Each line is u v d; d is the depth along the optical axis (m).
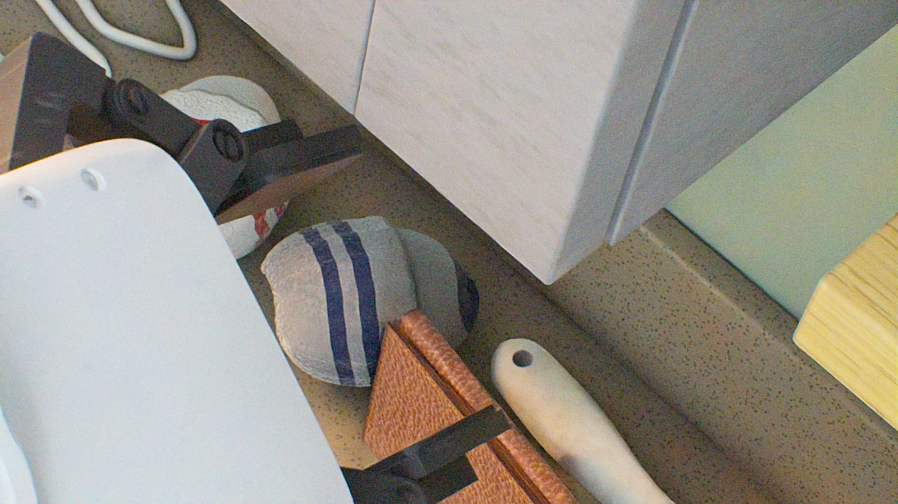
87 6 1.089
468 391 0.885
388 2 0.458
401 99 0.475
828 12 0.488
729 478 0.992
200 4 1.109
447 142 0.471
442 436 0.488
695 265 0.944
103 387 0.400
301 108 1.079
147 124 0.467
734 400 0.971
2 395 0.380
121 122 0.464
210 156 0.470
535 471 0.868
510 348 0.973
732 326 0.943
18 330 0.391
